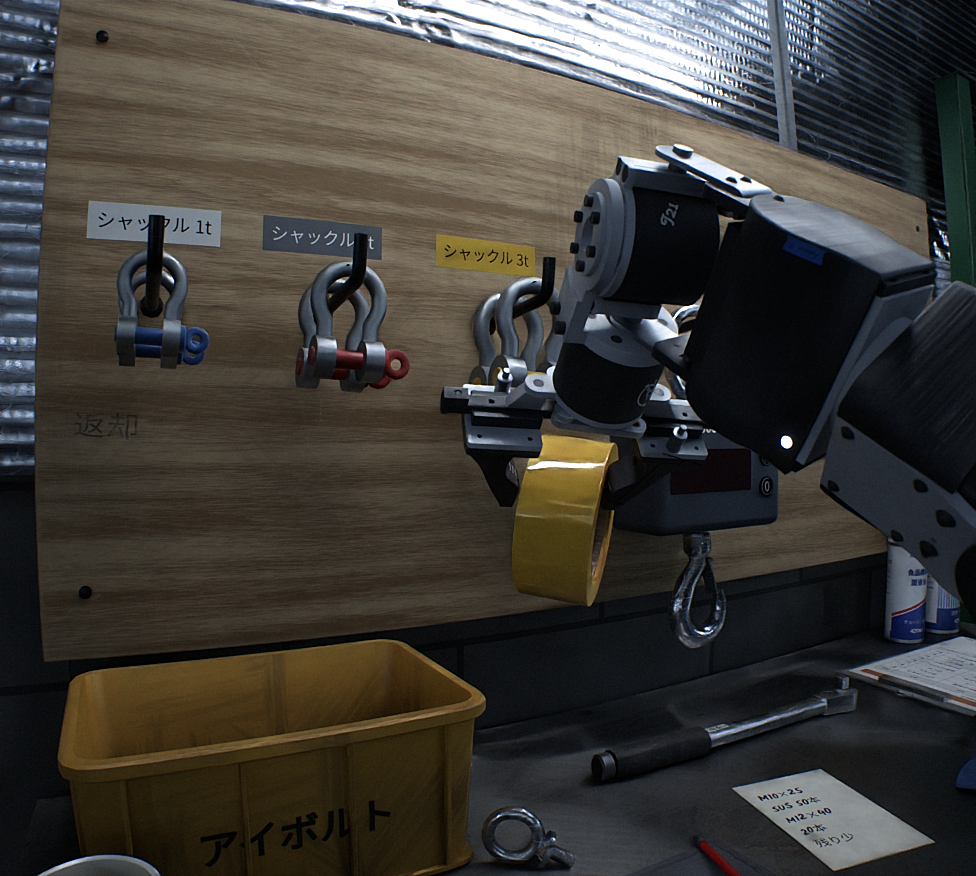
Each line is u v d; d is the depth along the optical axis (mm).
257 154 664
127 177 608
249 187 661
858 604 1182
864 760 677
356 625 709
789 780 648
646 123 888
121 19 601
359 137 712
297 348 684
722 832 565
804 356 251
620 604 932
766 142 997
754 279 257
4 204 606
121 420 609
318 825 467
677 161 291
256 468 665
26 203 615
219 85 645
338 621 701
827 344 242
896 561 1086
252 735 620
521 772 700
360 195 713
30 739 612
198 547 640
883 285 221
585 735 791
